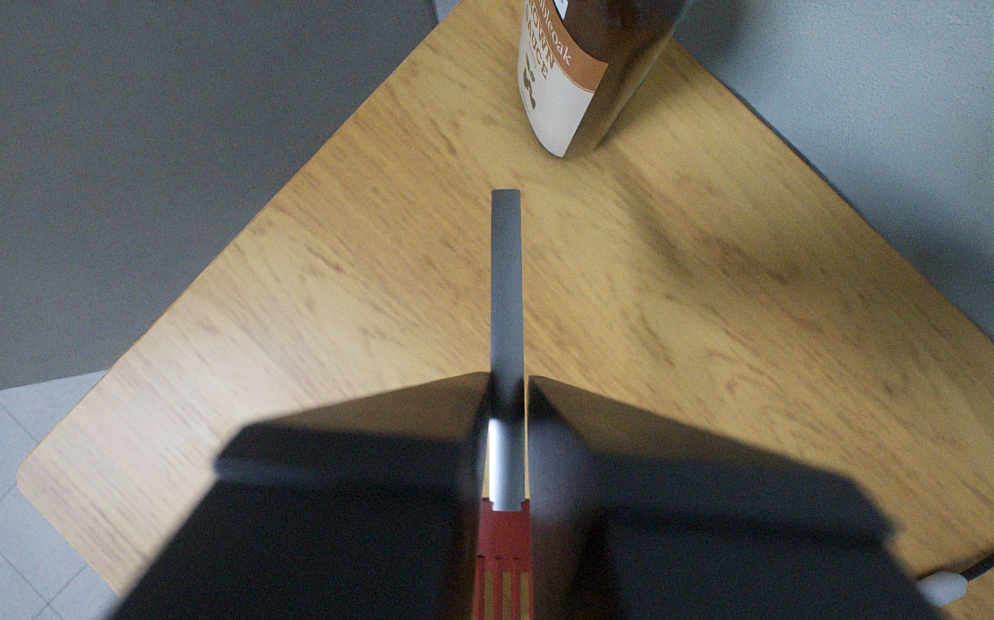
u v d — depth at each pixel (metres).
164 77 0.324
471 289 0.239
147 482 0.248
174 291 0.578
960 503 0.228
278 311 0.244
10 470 1.034
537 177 0.237
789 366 0.231
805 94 0.224
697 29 0.244
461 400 0.060
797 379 0.231
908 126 0.197
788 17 0.200
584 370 0.236
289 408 0.244
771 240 0.231
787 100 0.235
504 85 0.237
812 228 0.230
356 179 0.241
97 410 0.249
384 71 0.513
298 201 0.243
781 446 0.232
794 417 0.231
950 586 0.218
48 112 0.286
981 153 0.183
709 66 0.258
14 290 0.386
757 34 0.219
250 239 0.244
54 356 0.506
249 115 0.416
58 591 1.031
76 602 1.029
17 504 1.034
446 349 0.240
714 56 0.249
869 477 0.230
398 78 0.240
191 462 0.247
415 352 0.241
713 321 0.233
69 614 1.030
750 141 0.231
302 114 0.470
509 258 0.135
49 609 1.033
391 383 0.241
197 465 0.247
